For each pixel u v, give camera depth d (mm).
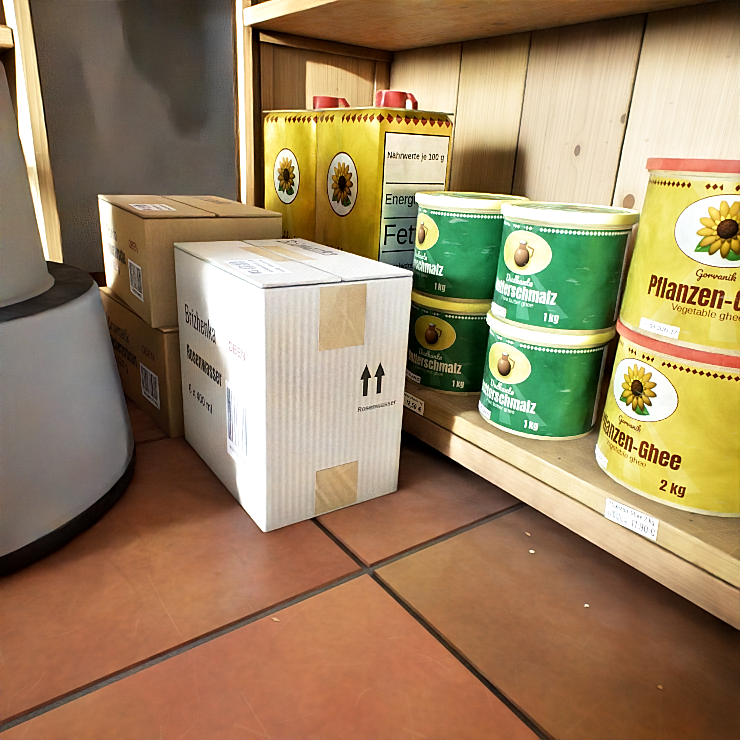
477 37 917
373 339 576
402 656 444
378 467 630
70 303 548
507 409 636
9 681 411
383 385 600
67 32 1149
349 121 762
